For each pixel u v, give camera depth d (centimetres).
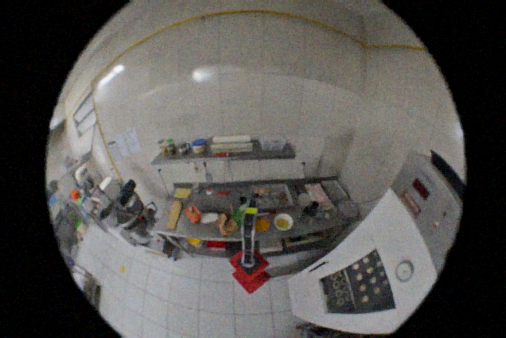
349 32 44.2
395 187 20.8
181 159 86.6
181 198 122.2
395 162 60.1
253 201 85.9
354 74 71.3
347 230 119.0
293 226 99.7
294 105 93.3
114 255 96.7
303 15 42.6
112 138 85.5
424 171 10.9
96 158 92.9
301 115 98.5
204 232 93.6
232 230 95.5
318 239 144.8
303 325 63.2
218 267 136.2
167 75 67.2
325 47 60.2
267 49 65.2
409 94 31.3
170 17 31.9
